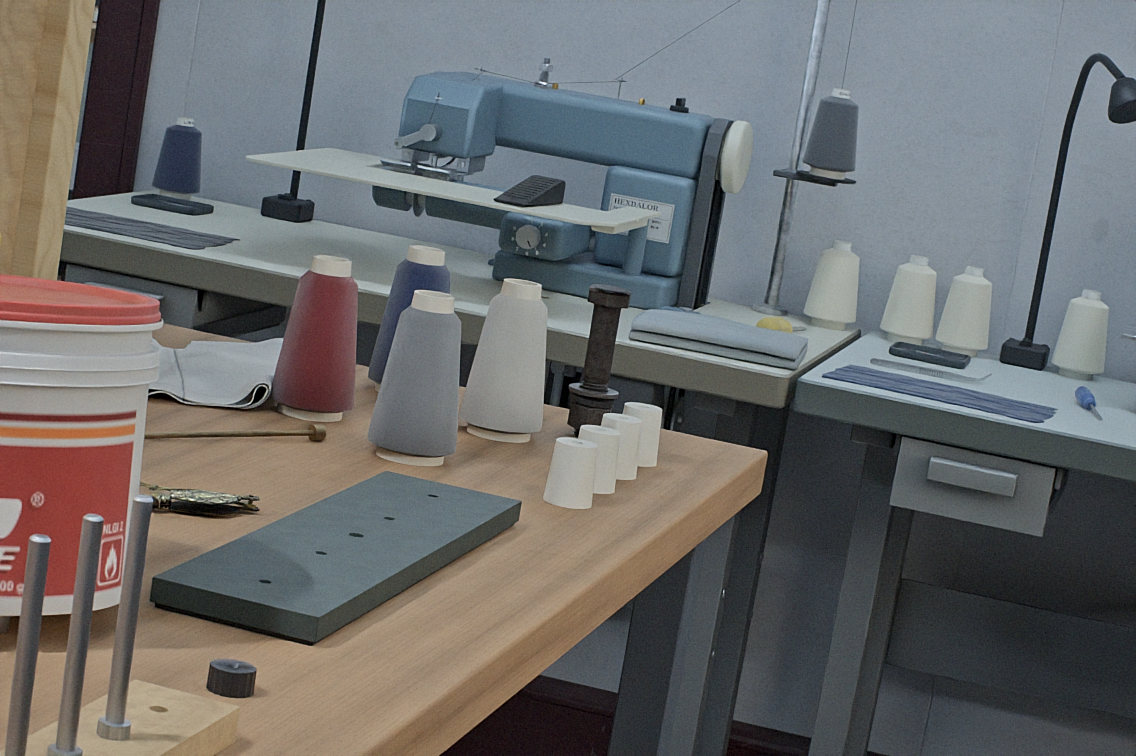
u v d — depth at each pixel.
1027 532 2.932
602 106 3.373
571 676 3.696
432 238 3.670
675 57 3.546
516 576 1.472
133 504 1.017
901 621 3.457
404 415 1.713
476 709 1.289
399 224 3.681
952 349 3.392
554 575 1.489
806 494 3.573
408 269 1.941
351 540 1.425
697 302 3.447
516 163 3.624
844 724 3.216
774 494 3.585
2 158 2.033
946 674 3.449
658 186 3.339
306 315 1.803
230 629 1.271
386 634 1.310
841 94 3.359
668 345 3.035
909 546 3.543
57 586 1.181
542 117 3.394
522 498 1.677
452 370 1.721
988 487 2.912
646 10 3.548
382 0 3.647
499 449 1.822
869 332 3.466
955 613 3.436
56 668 1.161
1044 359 3.365
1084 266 3.433
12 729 0.942
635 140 3.365
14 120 2.040
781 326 3.202
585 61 3.580
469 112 3.308
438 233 3.667
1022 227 3.450
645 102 3.565
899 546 3.409
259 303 3.392
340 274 1.807
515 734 3.712
